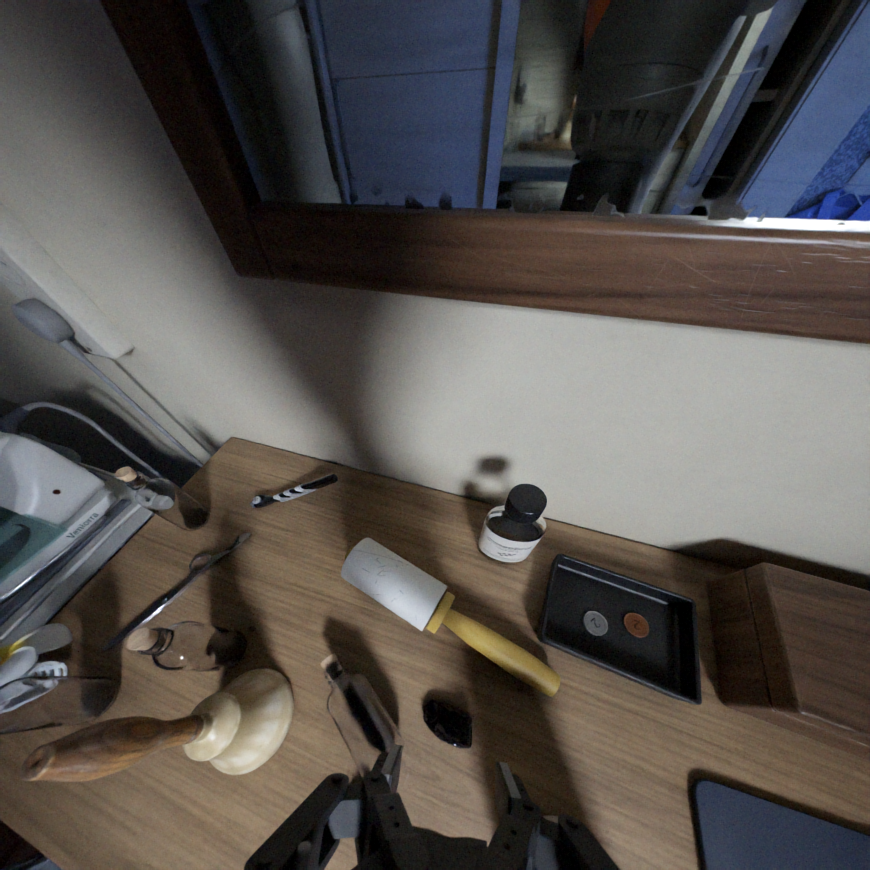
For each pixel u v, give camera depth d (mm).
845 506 214
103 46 146
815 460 195
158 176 186
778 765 224
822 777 219
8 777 240
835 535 238
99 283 282
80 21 141
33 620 353
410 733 244
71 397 554
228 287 237
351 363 259
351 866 205
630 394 200
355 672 271
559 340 187
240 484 401
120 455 784
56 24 145
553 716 246
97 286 286
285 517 368
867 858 194
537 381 215
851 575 268
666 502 270
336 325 232
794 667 205
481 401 246
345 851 209
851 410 166
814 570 278
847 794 214
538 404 230
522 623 287
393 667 271
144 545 355
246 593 316
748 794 212
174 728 174
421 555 332
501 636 259
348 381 278
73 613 313
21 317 284
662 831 208
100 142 181
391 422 306
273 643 288
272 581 323
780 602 229
